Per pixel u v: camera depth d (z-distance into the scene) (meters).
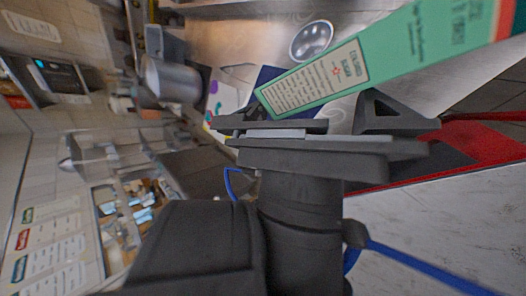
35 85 1.632
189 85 0.666
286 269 0.062
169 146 2.295
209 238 0.054
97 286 0.904
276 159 0.078
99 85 1.974
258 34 0.443
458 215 0.263
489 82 0.624
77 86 1.636
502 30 0.053
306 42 0.355
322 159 0.068
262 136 0.086
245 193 1.987
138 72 1.745
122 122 2.500
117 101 1.942
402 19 0.059
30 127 1.841
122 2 1.421
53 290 0.844
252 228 0.062
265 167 0.080
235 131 0.099
